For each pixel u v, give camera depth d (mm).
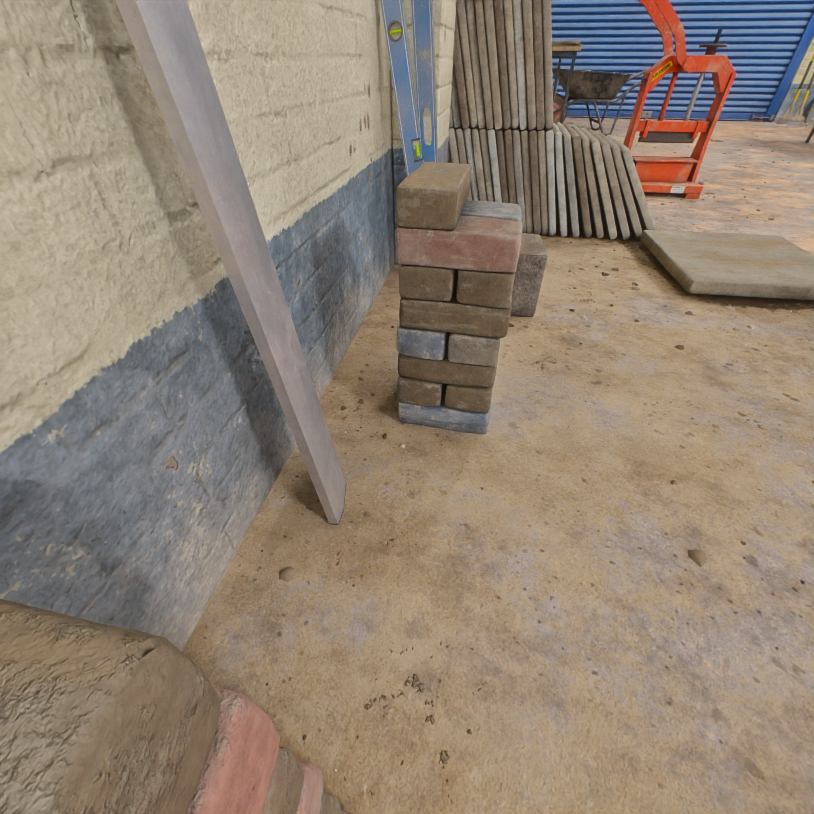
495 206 808
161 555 544
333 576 703
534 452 926
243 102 601
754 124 5626
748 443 950
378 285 1540
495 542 754
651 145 4233
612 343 1282
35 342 355
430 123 1416
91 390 413
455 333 817
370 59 1139
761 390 1102
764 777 508
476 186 1970
